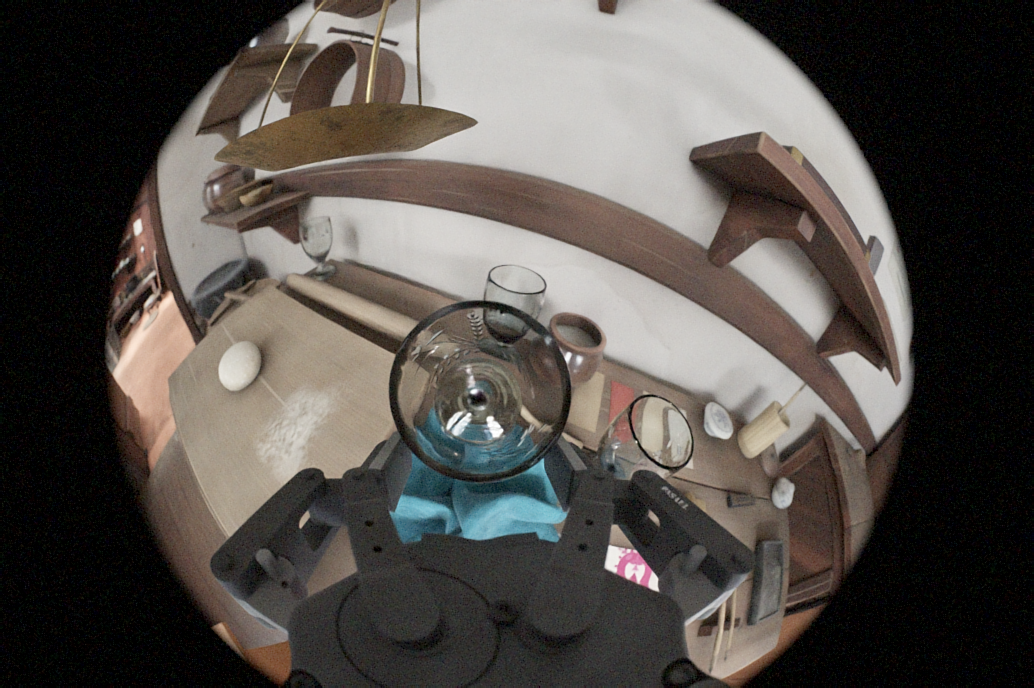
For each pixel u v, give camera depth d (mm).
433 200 386
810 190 60
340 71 167
